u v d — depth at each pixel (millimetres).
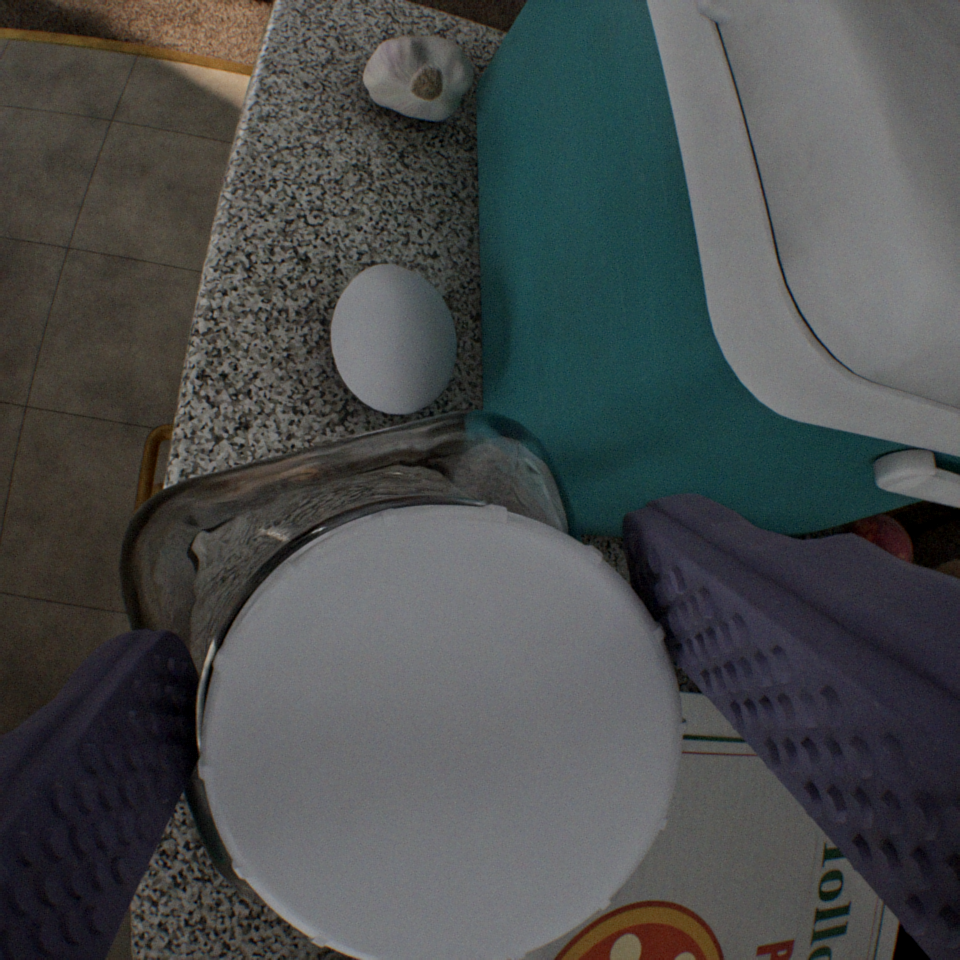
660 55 301
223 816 77
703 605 74
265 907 337
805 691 54
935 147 212
